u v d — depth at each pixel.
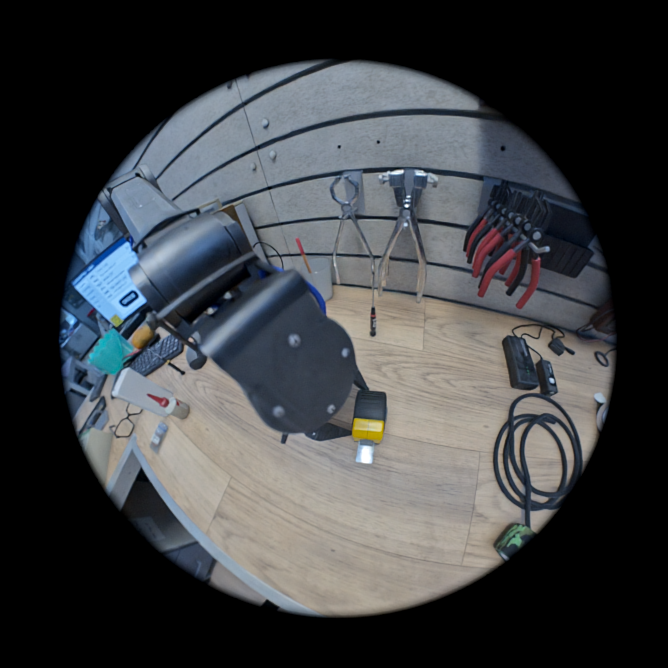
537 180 0.144
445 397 0.285
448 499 0.183
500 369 0.290
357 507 0.201
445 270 0.364
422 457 0.232
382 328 0.404
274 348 0.064
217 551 0.155
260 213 0.395
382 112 0.166
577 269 0.181
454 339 0.355
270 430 0.294
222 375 0.385
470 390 0.281
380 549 0.156
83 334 2.247
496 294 0.345
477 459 0.207
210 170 0.305
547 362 0.245
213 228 0.079
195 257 0.076
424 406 0.283
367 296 0.480
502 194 0.166
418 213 0.290
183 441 0.285
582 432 0.161
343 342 0.088
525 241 0.124
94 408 0.348
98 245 0.934
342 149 0.233
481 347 0.330
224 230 0.083
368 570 0.138
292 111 0.186
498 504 0.155
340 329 0.085
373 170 0.258
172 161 0.289
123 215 0.083
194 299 0.085
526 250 0.143
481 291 0.197
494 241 0.176
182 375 0.400
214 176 0.319
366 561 0.147
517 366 0.257
